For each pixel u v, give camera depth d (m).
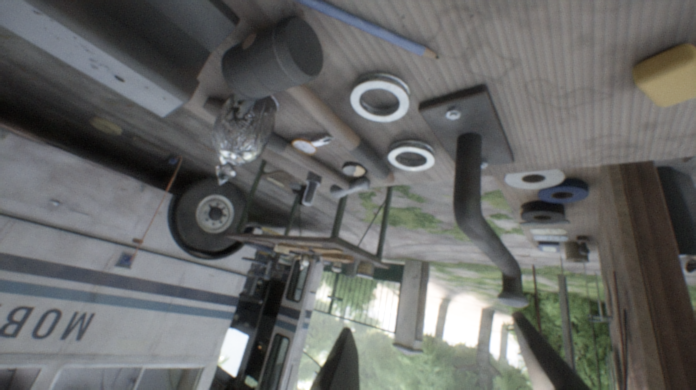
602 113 0.265
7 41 1.783
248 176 3.109
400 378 11.651
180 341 2.801
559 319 5.063
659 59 0.201
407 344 4.787
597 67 0.225
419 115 0.326
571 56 0.222
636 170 0.498
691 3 0.174
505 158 0.345
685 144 0.277
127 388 3.664
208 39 0.263
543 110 0.278
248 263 3.454
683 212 1.354
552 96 0.260
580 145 0.312
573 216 0.908
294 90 0.282
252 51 0.239
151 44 0.234
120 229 2.502
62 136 3.277
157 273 2.706
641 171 0.493
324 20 0.241
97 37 0.189
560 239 1.108
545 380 0.067
